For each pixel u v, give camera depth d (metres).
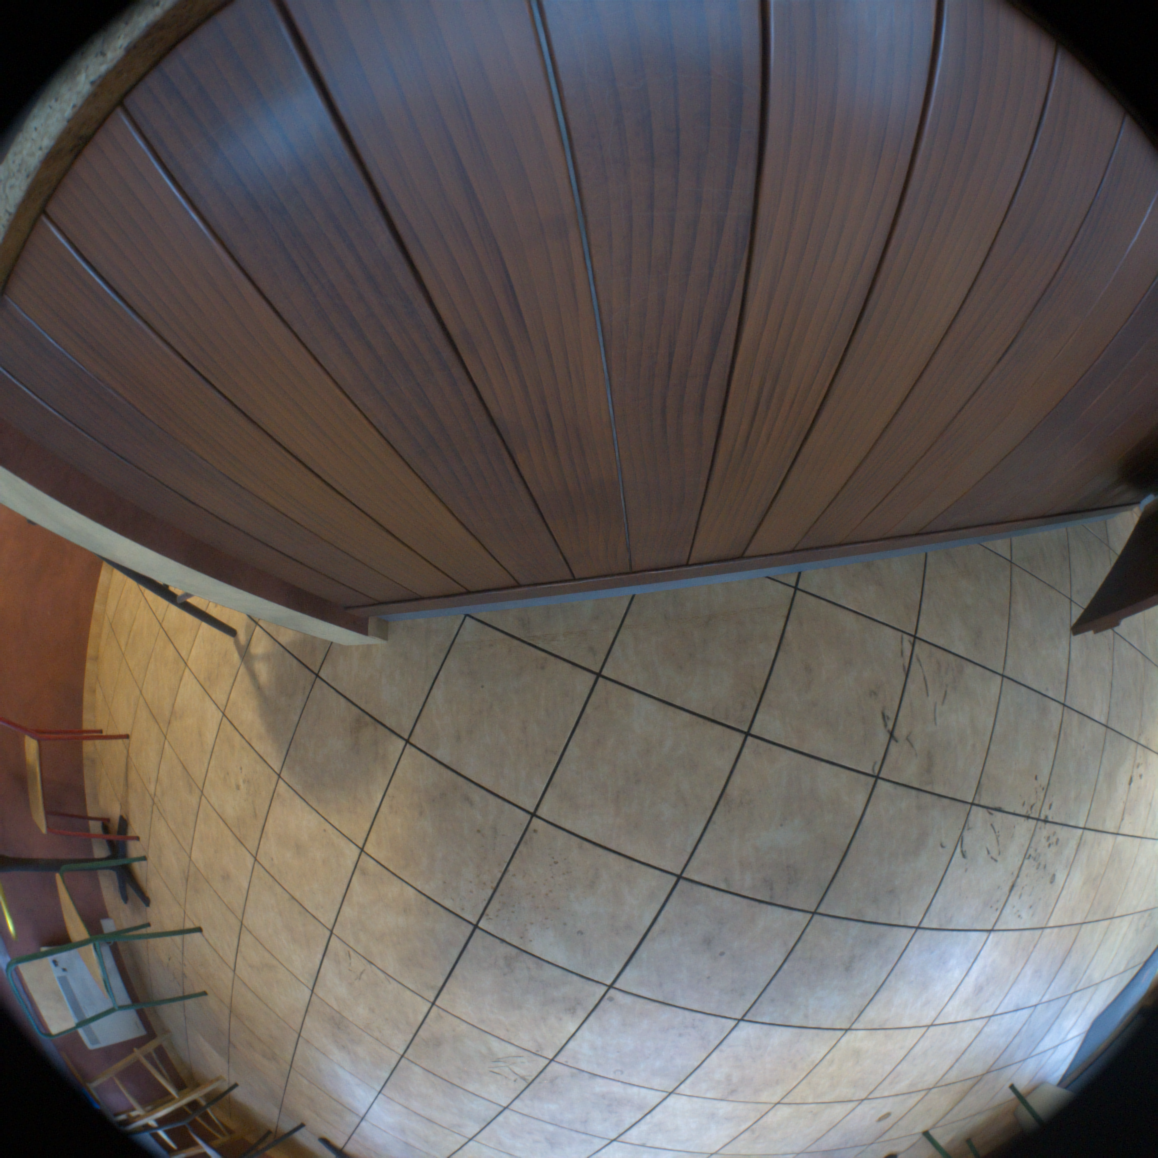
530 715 0.767
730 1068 0.407
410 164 0.115
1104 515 0.577
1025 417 0.271
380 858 0.700
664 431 0.332
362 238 0.146
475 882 0.665
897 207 0.124
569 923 0.614
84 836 0.507
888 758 0.620
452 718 0.786
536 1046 0.496
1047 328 0.154
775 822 0.627
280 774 0.793
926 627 0.686
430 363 0.240
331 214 0.127
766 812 0.637
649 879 0.628
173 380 0.183
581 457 0.361
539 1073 0.460
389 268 0.168
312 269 0.154
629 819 0.675
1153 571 0.252
